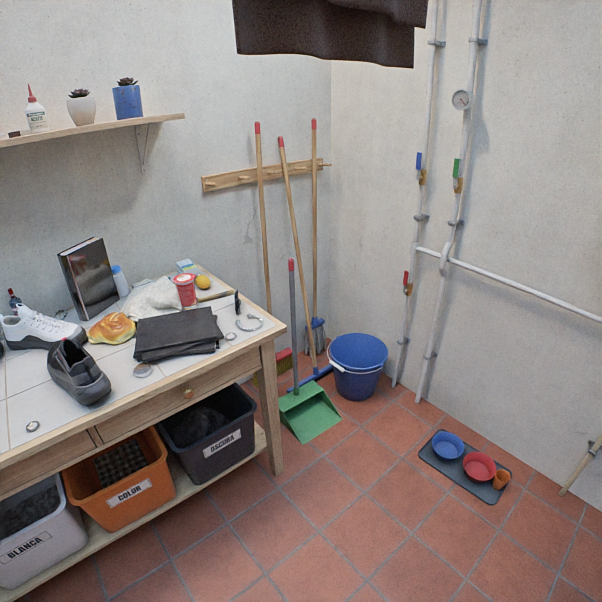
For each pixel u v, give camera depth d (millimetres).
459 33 1028
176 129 1197
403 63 565
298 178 1654
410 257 1577
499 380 1413
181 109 1177
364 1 423
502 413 1448
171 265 1406
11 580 840
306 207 1758
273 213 1641
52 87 885
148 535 1196
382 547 1165
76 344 779
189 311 1075
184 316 1051
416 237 1453
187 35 1069
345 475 1441
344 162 1673
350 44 480
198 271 1405
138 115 967
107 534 1036
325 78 1513
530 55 897
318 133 1621
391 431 1636
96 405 783
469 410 1592
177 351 930
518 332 1278
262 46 405
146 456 1319
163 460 1037
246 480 1426
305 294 1754
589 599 932
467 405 1593
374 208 1637
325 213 1860
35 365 903
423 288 1580
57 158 978
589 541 1088
